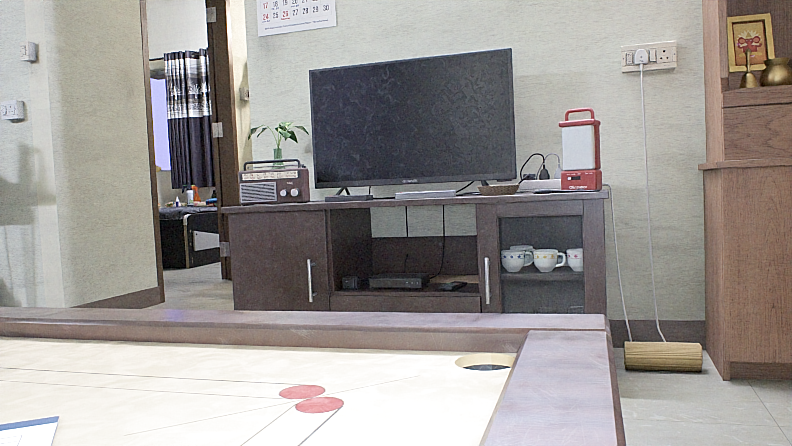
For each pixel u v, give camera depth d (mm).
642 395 1711
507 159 2113
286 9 2509
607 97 2173
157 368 470
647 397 1693
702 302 2126
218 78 4394
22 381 448
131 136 3431
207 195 7266
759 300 1731
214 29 4377
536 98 2246
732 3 2008
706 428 1461
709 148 2000
